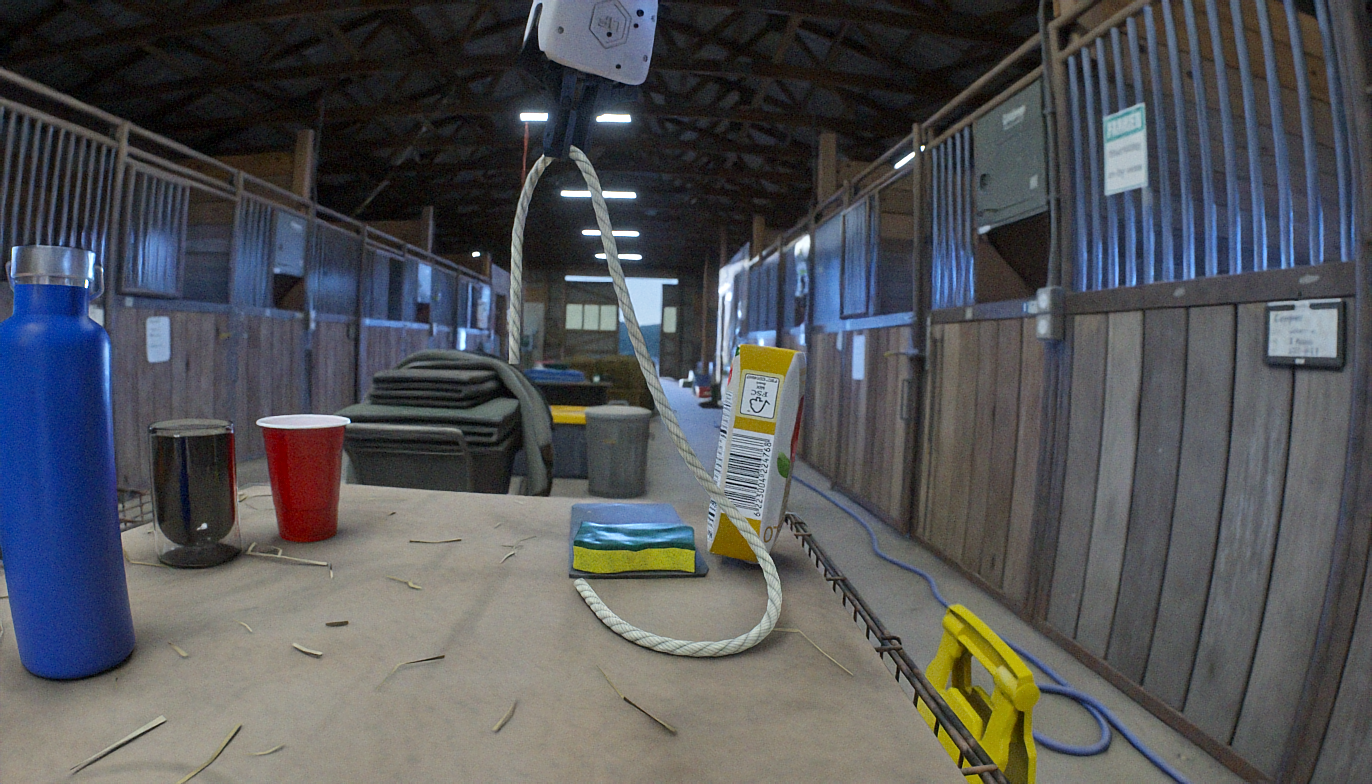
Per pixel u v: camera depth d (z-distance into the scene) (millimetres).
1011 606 2269
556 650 391
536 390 2758
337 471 578
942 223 3061
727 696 342
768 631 412
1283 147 1112
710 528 571
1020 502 2290
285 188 5333
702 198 15282
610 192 10307
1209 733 1222
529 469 2673
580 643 403
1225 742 1166
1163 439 1545
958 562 2753
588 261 19981
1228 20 2072
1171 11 1422
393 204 11275
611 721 311
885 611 2337
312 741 259
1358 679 818
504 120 11101
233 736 248
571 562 557
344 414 2101
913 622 2223
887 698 336
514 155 9019
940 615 2277
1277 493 1138
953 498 2859
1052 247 2069
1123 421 1726
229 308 4109
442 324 9669
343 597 438
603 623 438
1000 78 6395
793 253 6505
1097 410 1858
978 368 2696
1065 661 1818
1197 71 1354
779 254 6863
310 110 6460
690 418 9165
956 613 836
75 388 262
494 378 2819
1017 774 687
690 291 20596
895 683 354
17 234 4629
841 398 4506
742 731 306
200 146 7506
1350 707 821
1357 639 839
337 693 306
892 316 3564
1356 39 782
